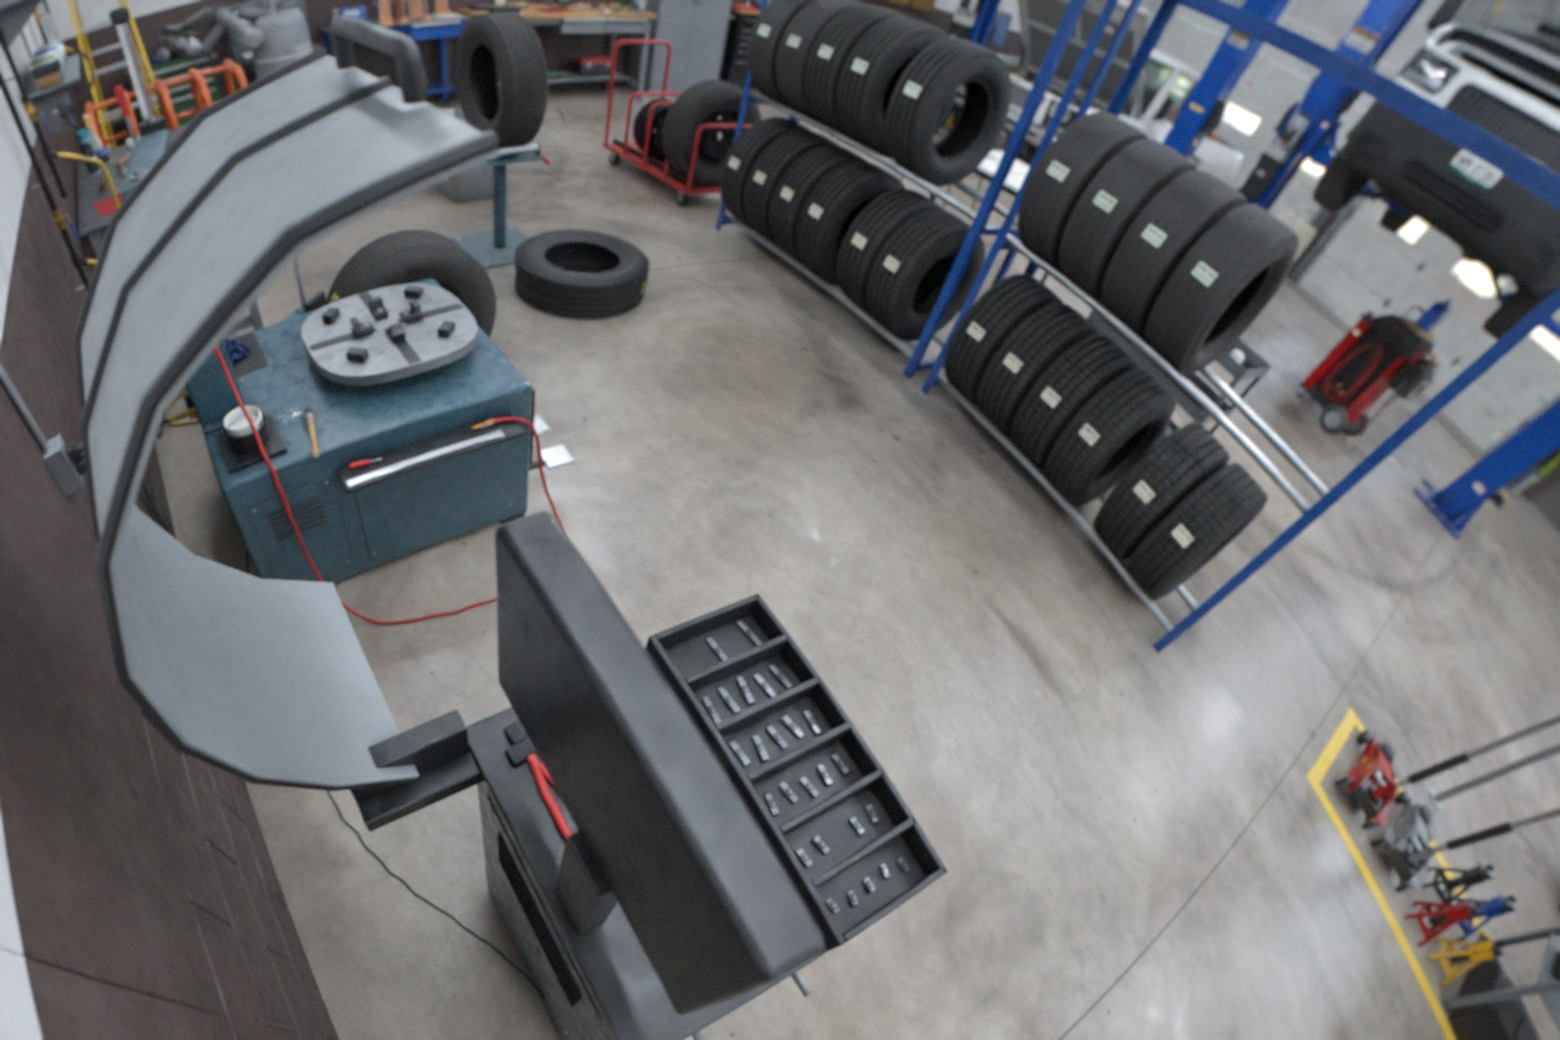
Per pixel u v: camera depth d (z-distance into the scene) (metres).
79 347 0.624
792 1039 1.776
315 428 1.869
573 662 0.576
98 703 1.016
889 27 1.915
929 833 2.015
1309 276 5.294
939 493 2.650
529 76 2.319
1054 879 1.947
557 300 2.998
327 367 1.847
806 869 1.024
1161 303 1.612
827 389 2.918
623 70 5.155
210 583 0.987
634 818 0.593
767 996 1.825
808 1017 1.799
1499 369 3.660
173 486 2.608
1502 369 3.630
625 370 2.906
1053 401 2.246
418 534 2.313
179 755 1.422
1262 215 1.234
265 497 1.875
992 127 2.095
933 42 1.908
